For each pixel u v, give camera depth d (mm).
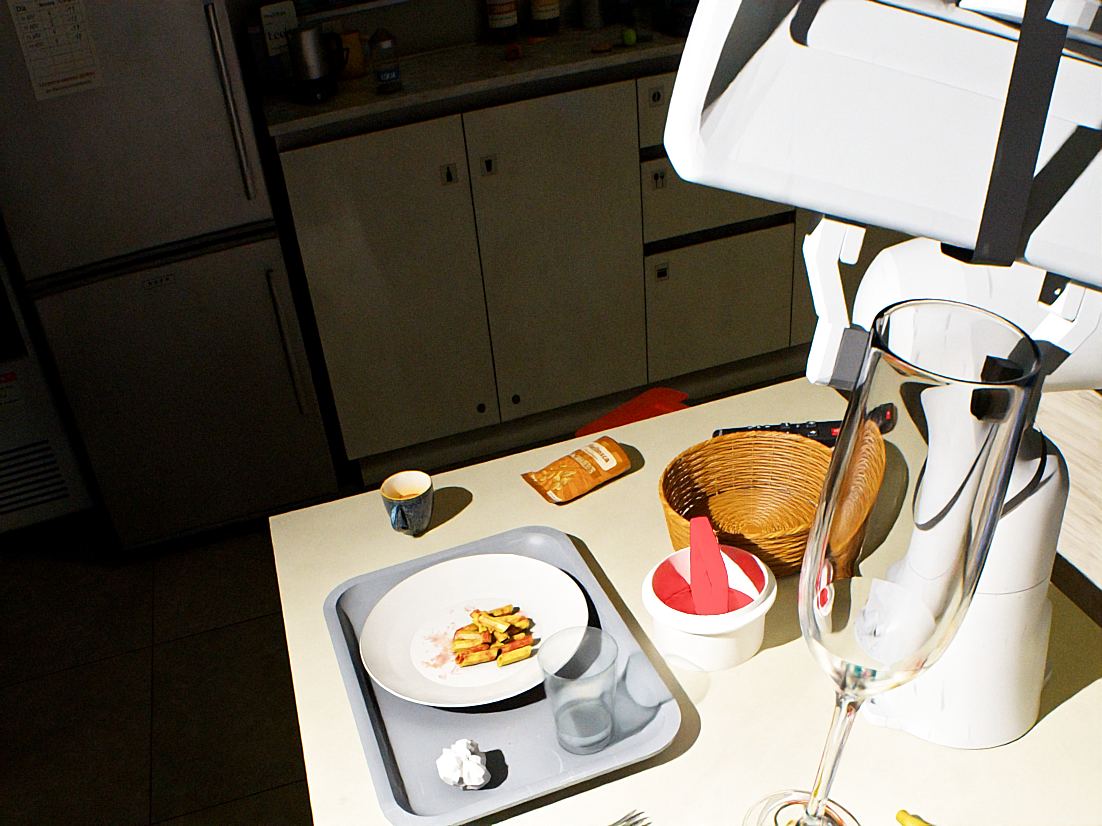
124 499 2661
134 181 2255
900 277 720
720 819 902
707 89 294
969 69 291
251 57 2762
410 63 2663
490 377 2850
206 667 2442
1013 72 280
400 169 2490
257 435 2665
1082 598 1313
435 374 2802
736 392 3120
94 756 2258
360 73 2610
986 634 869
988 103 293
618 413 1996
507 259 2685
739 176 307
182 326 2464
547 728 1005
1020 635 873
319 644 1152
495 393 2880
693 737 979
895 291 722
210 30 2085
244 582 2685
